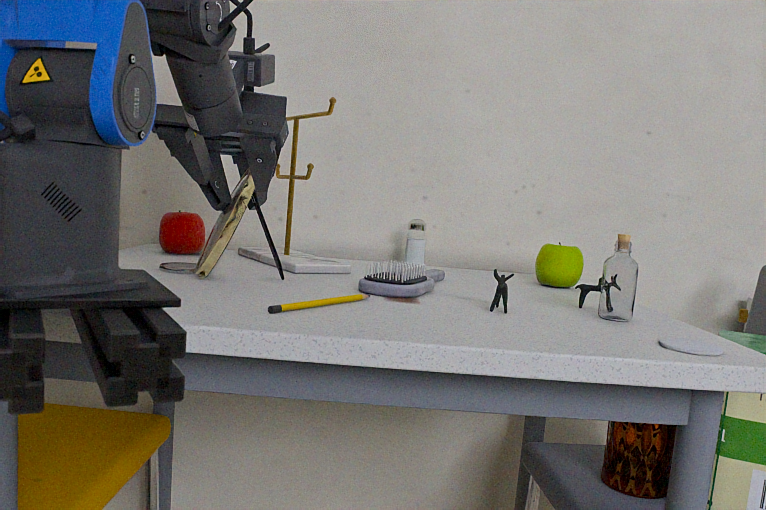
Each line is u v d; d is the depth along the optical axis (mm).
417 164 1177
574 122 1177
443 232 1190
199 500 1227
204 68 576
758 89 1179
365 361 526
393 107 1166
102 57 366
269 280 814
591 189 1189
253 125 648
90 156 380
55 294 359
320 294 737
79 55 375
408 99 1166
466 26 1156
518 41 1160
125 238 1176
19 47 389
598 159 1184
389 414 1220
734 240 1205
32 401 296
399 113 1168
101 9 371
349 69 1158
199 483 1223
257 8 1144
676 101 1177
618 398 587
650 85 1174
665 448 848
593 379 532
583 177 1187
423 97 1166
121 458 848
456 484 1236
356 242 1188
